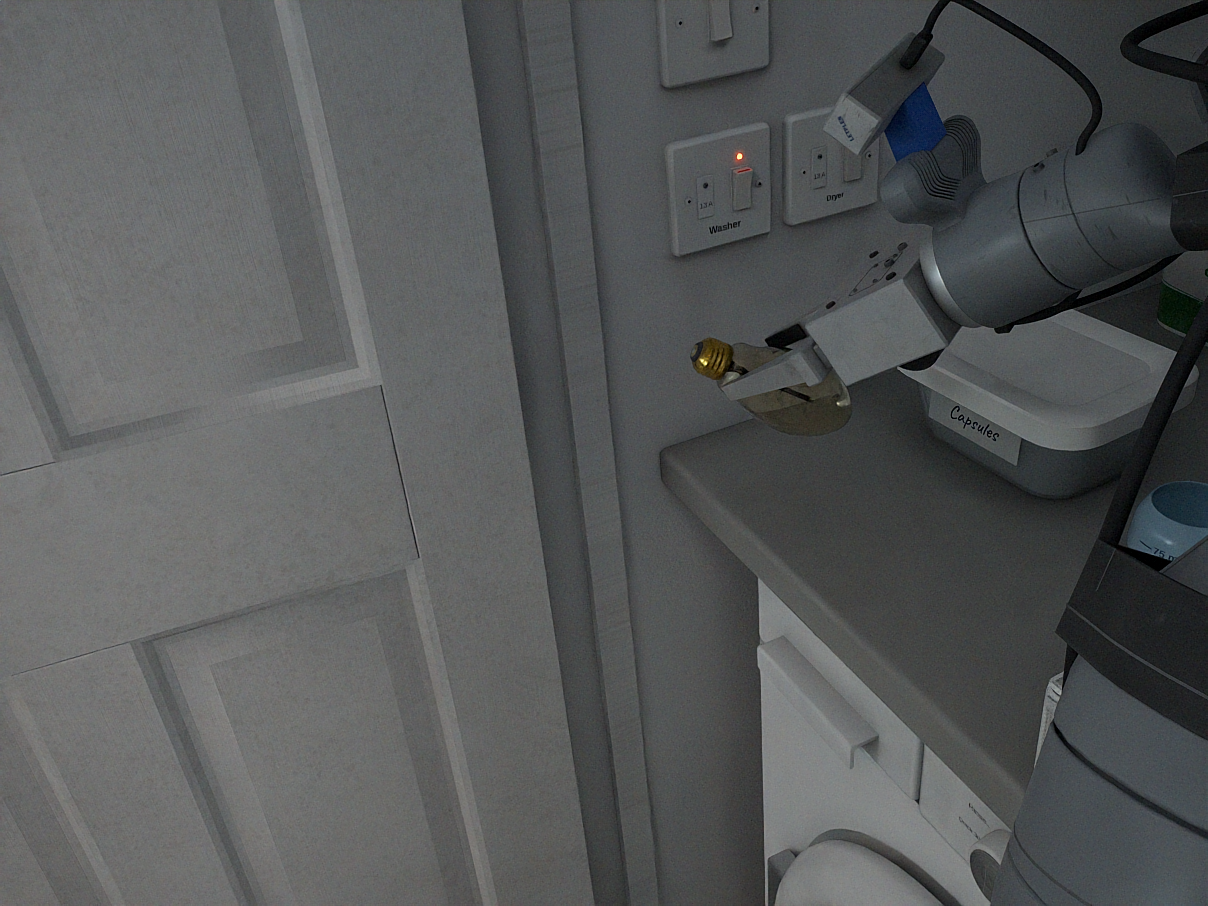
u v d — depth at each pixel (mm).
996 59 904
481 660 913
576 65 755
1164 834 209
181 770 861
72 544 742
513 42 729
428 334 759
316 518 797
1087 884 220
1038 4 897
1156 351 830
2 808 825
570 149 767
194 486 753
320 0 638
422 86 680
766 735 1057
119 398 713
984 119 927
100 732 819
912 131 592
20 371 679
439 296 749
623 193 814
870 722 851
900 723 810
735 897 1288
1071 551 778
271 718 871
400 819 972
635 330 873
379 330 746
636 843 1145
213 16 626
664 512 972
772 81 825
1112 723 224
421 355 765
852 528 822
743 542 838
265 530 787
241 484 764
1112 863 217
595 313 836
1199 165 511
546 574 895
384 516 816
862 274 680
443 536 842
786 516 841
